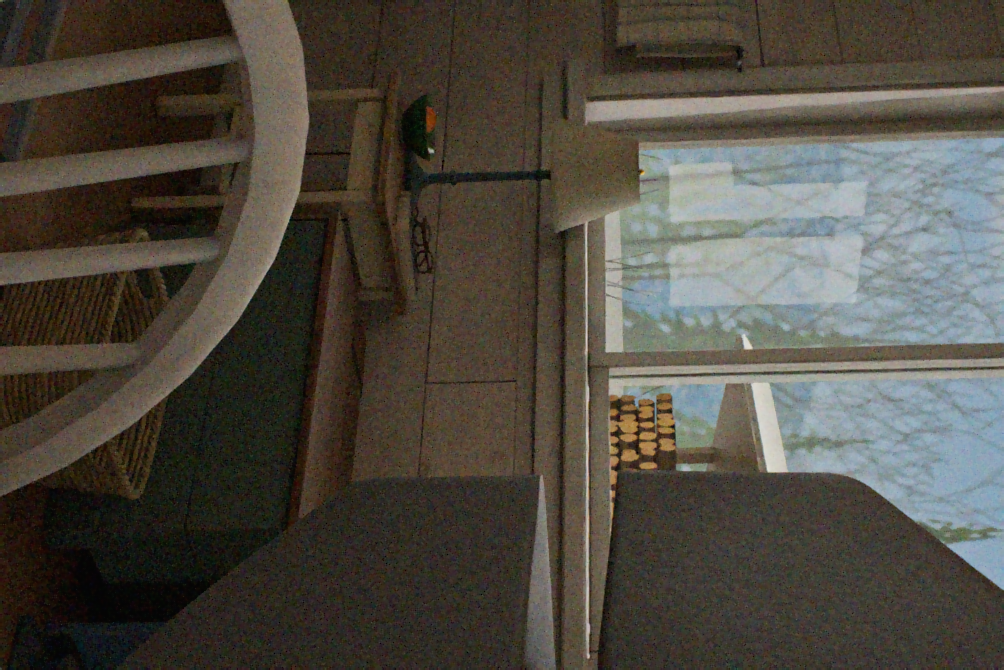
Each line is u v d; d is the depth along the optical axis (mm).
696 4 4326
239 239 832
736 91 4213
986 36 4272
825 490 102
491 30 4446
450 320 3802
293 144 801
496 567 95
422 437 3596
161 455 3077
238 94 3766
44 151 3053
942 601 89
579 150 3706
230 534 2971
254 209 821
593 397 3699
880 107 4212
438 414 3633
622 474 106
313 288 3314
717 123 4272
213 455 3067
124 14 3561
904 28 4319
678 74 4247
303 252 3379
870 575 92
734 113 4245
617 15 4321
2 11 2849
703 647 85
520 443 3562
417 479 107
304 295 3304
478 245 3945
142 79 3681
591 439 3626
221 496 3006
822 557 94
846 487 102
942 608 88
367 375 3717
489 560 96
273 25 750
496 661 85
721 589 91
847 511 99
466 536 99
